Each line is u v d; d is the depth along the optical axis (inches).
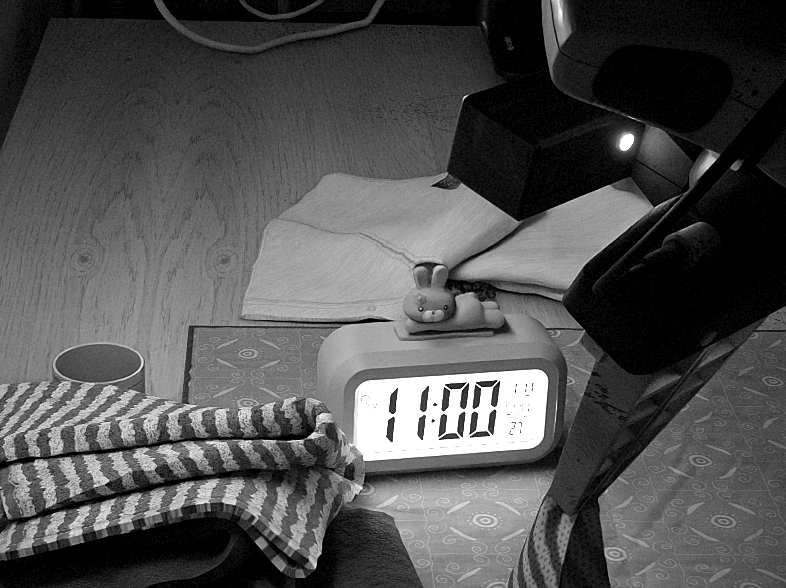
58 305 48.58
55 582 33.88
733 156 17.32
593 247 49.98
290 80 65.51
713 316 20.03
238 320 48.18
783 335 48.43
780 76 17.90
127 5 92.76
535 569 24.36
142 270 50.73
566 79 18.30
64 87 63.95
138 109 62.24
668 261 19.64
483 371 40.35
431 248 49.56
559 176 20.40
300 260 51.22
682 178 21.11
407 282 49.17
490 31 69.20
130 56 67.23
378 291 49.16
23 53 69.78
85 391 39.21
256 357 46.22
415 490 40.81
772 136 18.10
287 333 47.48
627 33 17.93
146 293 49.44
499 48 67.38
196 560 33.92
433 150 59.82
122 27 70.30
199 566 33.63
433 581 37.66
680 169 21.08
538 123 20.15
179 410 38.21
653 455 42.57
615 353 20.03
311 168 58.01
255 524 33.37
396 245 50.49
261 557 34.82
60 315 48.06
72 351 41.44
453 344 40.34
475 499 40.56
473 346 40.32
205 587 34.07
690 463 42.31
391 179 57.43
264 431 35.82
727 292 19.95
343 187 55.57
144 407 38.53
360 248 50.87
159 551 34.24
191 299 49.21
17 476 35.57
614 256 20.19
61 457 36.07
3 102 64.72
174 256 51.64
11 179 56.27
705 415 44.38
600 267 20.15
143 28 70.29
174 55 67.53
